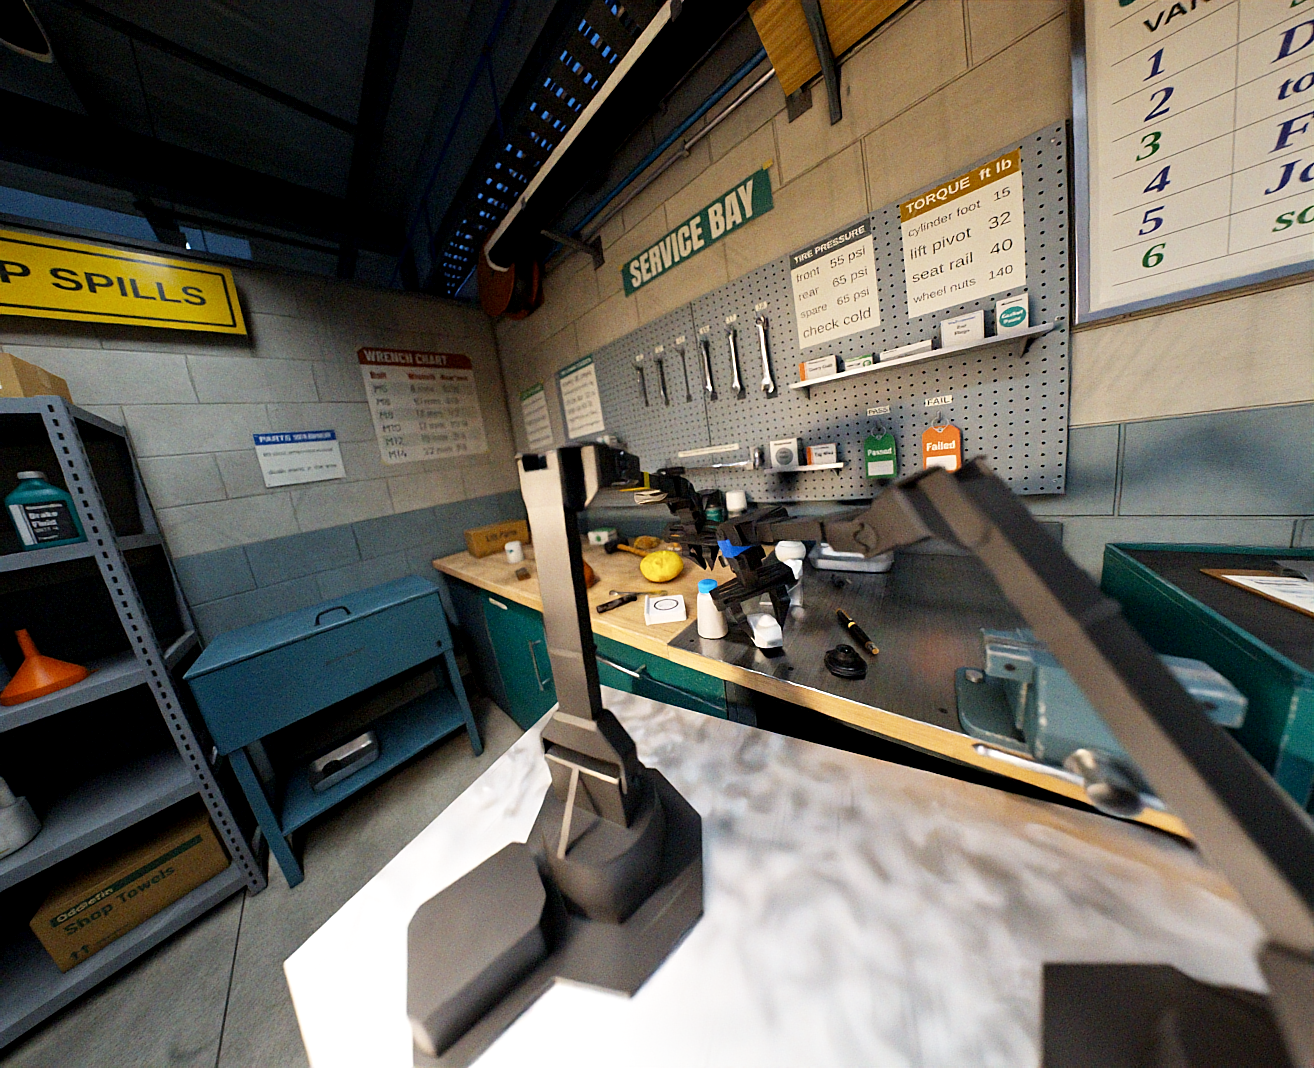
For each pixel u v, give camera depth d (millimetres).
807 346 909
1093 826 274
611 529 1572
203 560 1183
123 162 1810
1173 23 432
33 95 1613
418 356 1761
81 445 791
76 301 940
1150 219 492
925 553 827
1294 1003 103
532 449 2056
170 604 1118
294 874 1003
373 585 1607
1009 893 246
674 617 726
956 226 649
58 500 801
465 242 1757
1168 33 437
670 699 736
